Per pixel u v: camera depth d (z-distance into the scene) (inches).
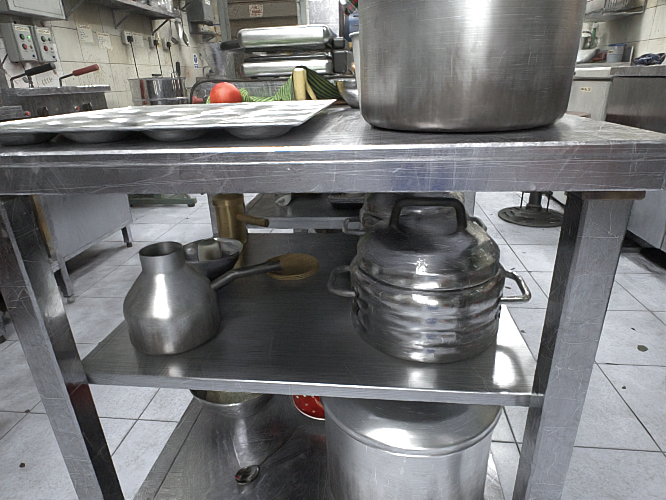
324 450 31.77
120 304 69.59
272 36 39.14
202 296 23.28
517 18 13.39
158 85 115.92
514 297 22.07
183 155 14.41
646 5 115.78
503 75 14.06
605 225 14.46
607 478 36.99
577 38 14.96
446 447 21.52
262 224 35.35
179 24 162.96
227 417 35.25
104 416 46.18
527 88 14.36
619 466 38.05
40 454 41.68
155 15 143.71
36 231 18.64
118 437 43.32
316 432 33.41
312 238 39.34
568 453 18.36
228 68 210.79
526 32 13.61
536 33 13.70
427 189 13.92
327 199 51.74
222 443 32.73
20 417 46.43
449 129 15.15
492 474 29.35
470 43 13.74
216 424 34.57
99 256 89.59
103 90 80.48
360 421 22.90
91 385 51.03
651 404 44.86
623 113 80.18
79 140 16.26
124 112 26.92
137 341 22.79
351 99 28.95
